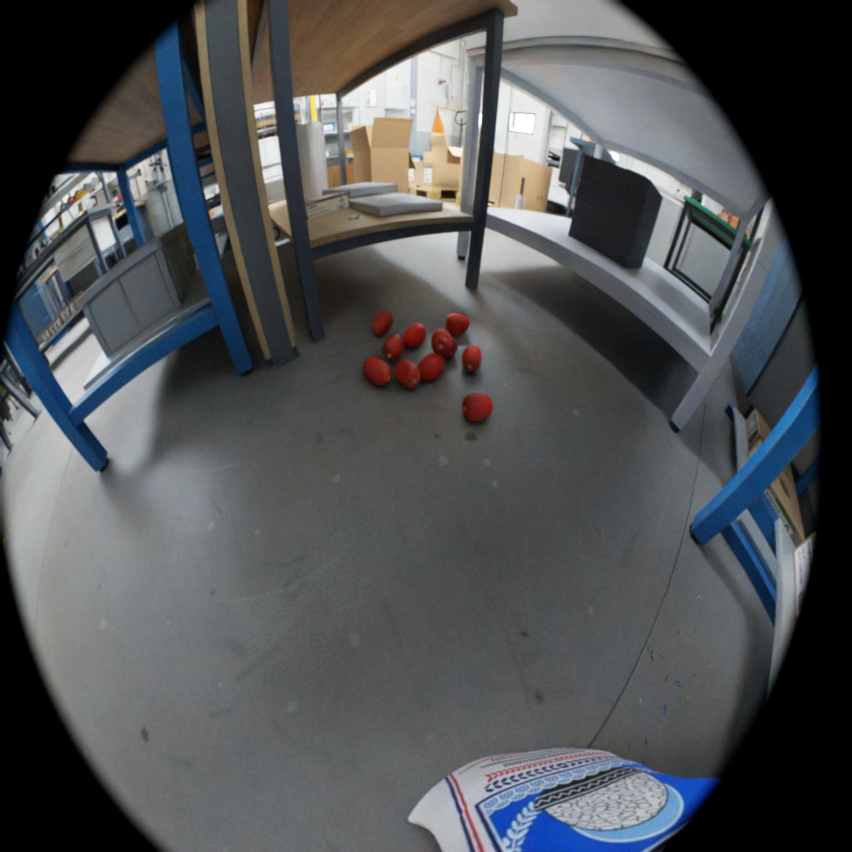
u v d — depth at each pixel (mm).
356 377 621
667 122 363
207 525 393
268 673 276
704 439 533
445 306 845
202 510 408
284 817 164
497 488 453
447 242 1362
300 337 735
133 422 543
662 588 318
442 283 967
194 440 506
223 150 290
